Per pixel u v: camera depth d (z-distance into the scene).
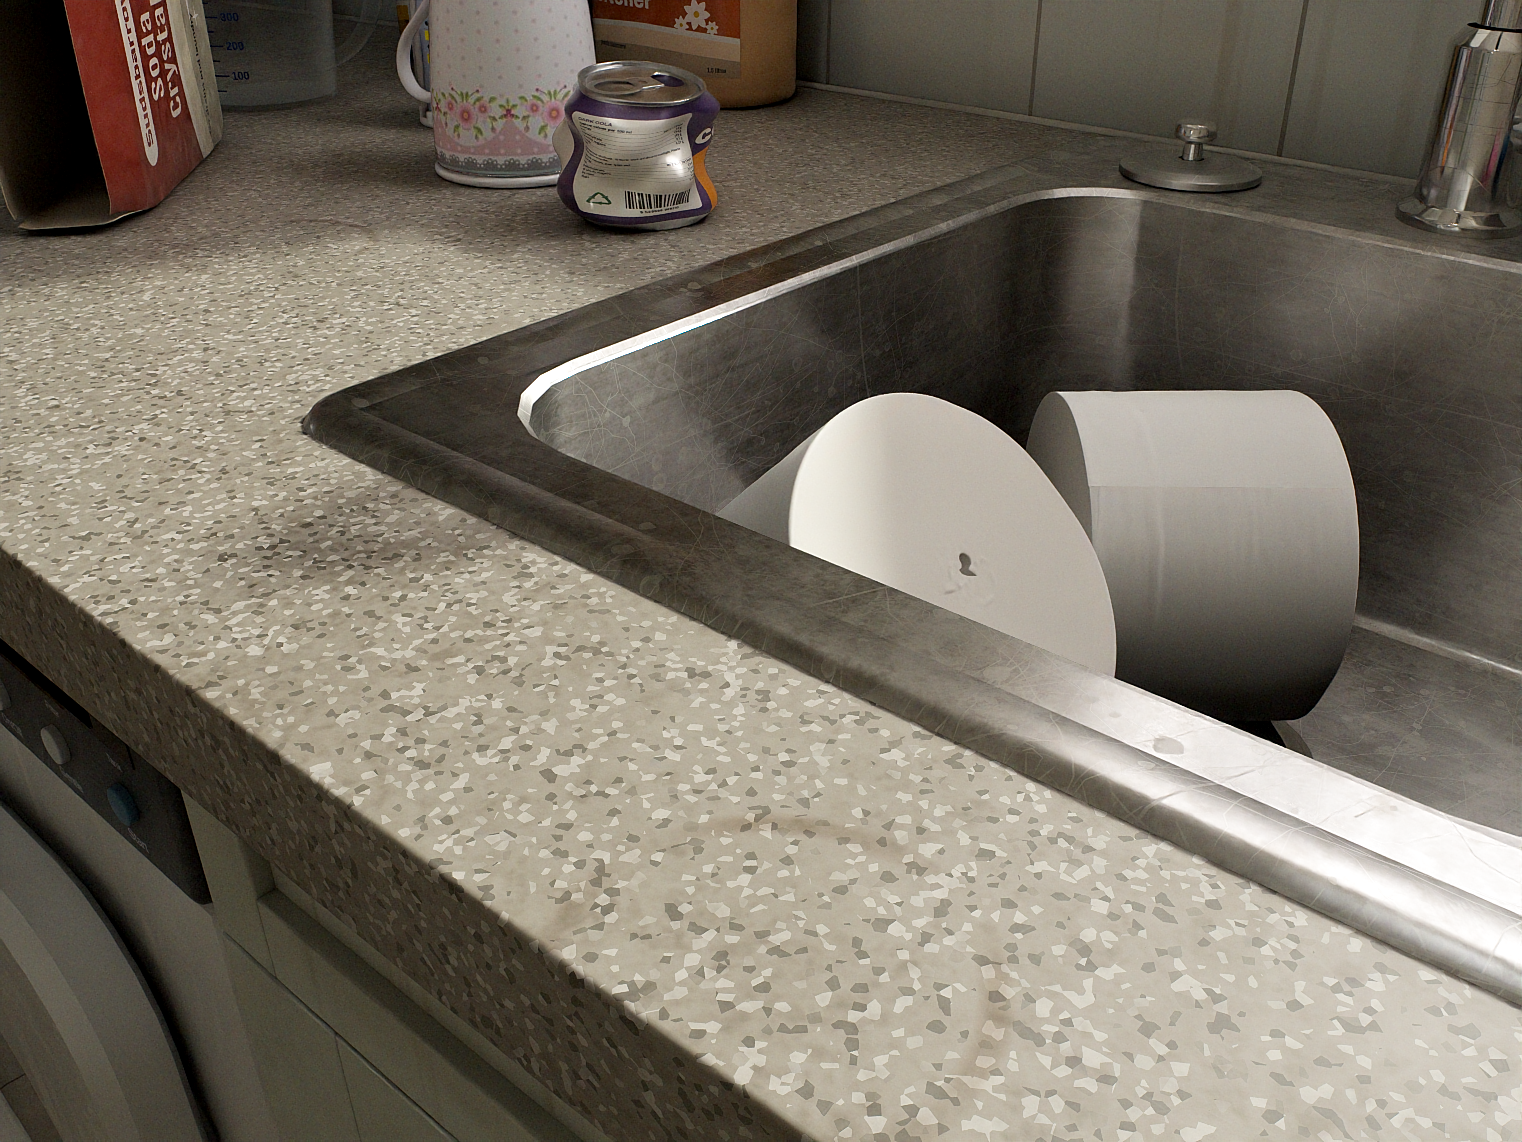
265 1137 0.564
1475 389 0.556
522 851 0.236
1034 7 0.749
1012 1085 0.192
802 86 0.861
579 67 0.627
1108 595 0.463
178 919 0.518
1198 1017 0.203
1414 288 0.559
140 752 0.317
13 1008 0.601
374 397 0.406
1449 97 0.551
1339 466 0.478
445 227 0.579
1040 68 0.761
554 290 0.503
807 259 0.529
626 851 0.236
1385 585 0.608
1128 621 0.475
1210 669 0.487
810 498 0.406
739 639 0.295
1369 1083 0.192
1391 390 0.579
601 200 0.565
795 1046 0.199
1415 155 0.649
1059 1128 0.186
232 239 0.566
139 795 0.474
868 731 0.266
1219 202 0.607
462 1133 0.388
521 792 0.250
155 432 0.392
